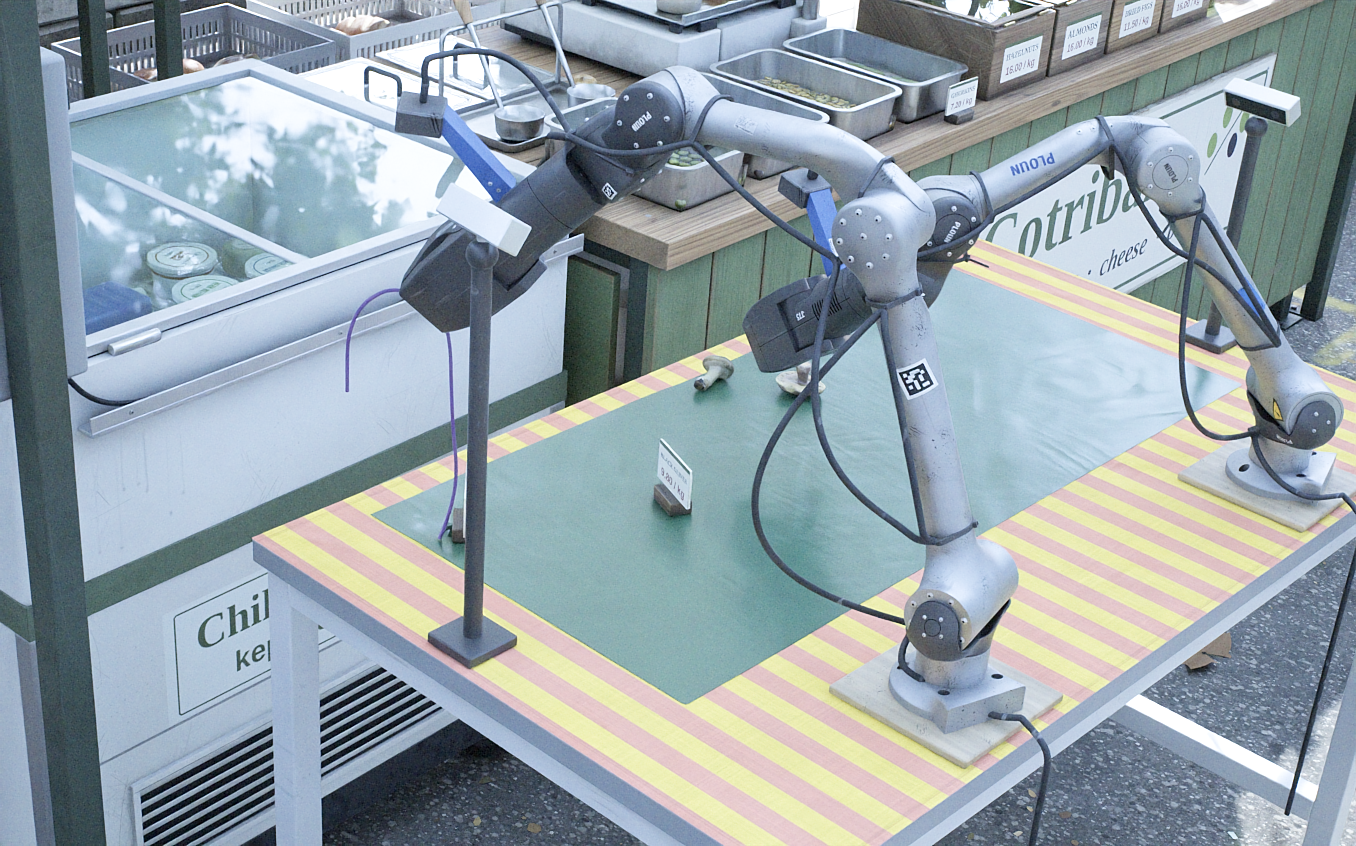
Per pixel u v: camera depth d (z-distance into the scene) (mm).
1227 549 2146
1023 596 2039
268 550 2028
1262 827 3000
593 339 2782
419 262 1910
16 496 2123
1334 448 2365
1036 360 2520
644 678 1872
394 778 2795
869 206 1678
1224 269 2108
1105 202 3584
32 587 2051
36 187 1841
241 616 2445
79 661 2091
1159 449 2335
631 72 3161
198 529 2338
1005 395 2429
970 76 3194
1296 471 2238
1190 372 2518
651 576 2026
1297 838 2982
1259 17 3776
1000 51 3167
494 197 1884
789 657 1918
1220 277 2076
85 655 2094
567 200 1831
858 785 1754
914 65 3197
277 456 2394
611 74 3192
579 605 1972
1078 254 3577
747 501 2169
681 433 2294
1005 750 1811
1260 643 3435
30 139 1817
